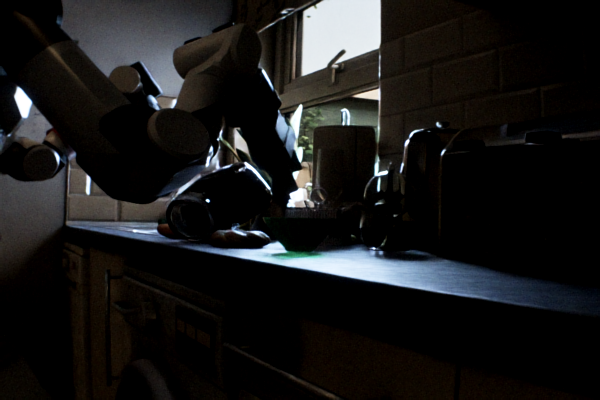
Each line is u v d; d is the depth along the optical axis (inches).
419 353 18.99
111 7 89.90
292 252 35.06
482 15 49.85
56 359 85.92
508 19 47.24
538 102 44.90
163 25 93.90
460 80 52.35
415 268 25.30
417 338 19.12
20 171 45.11
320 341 24.25
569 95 42.12
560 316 13.43
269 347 28.19
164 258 40.34
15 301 83.37
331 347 23.52
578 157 24.93
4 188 82.86
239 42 33.81
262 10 86.93
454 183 31.77
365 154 56.77
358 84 77.97
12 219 83.41
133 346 49.22
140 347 47.15
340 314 21.59
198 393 35.18
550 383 14.44
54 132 48.31
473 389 16.81
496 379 16.07
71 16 87.00
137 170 28.27
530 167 27.30
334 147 56.33
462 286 18.57
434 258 31.96
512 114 47.07
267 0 85.61
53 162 46.68
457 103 52.85
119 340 56.19
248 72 33.85
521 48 46.12
